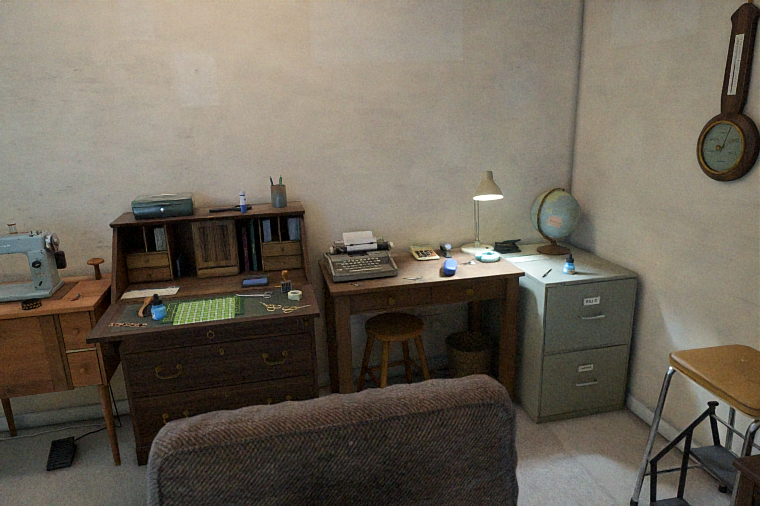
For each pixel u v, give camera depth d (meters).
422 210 2.741
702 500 1.971
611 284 2.354
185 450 0.751
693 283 2.118
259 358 2.260
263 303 2.010
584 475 2.122
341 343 2.287
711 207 2.001
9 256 2.356
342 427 0.798
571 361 2.415
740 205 1.878
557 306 2.320
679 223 2.163
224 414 0.826
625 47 2.384
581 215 2.830
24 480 2.193
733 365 1.652
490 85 2.650
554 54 2.683
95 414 2.615
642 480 1.911
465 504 0.842
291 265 2.434
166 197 2.265
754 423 1.470
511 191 2.827
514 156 2.779
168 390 2.209
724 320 1.988
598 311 2.377
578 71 2.736
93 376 2.124
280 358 2.282
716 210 1.980
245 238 2.395
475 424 0.835
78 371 2.105
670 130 2.167
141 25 2.240
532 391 2.480
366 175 2.626
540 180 2.849
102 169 2.350
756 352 1.736
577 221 2.634
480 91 2.646
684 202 2.127
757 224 1.819
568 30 2.667
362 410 0.818
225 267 2.361
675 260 2.202
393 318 2.618
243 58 2.362
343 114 2.524
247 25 2.331
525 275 2.453
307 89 2.458
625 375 2.511
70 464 2.269
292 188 2.561
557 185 2.880
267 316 1.895
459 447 0.828
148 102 2.322
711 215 2.004
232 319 1.877
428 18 2.498
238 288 2.197
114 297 2.075
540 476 2.124
